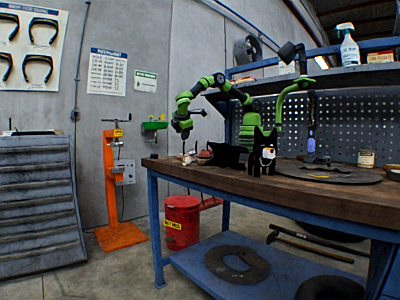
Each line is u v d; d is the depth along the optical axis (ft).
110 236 5.320
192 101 8.503
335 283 2.176
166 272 4.026
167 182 7.957
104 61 5.726
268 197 1.517
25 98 4.211
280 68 3.048
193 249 3.944
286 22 15.667
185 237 4.879
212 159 2.300
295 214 1.435
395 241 0.843
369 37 26.497
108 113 6.067
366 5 18.738
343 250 4.314
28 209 3.016
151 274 3.911
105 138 5.538
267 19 12.986
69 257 3.587
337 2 21.066
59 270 3.486
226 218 4.817
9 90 3.853
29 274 3.016
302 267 3.056
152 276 3.843
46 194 3.286
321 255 4.295
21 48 3.838
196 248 3.986
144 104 6.957
